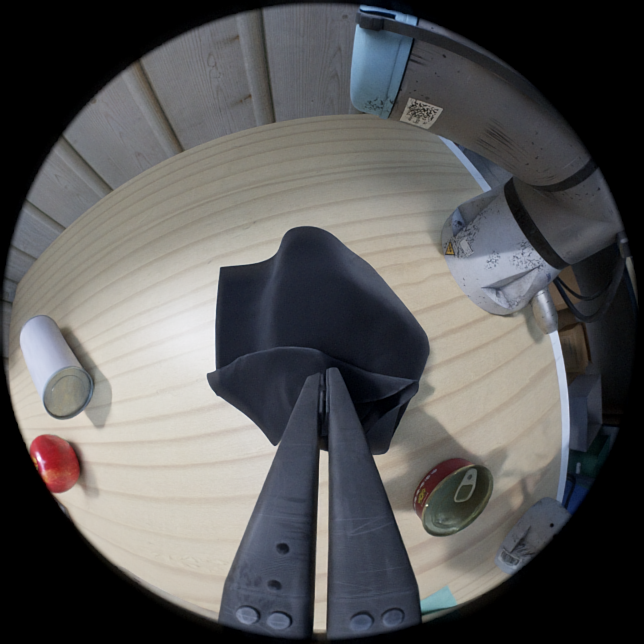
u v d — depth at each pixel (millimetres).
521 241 109
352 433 61
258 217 189
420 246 187
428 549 124
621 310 453
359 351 127
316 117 232
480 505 113
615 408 425
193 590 96
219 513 132
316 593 110
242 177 201
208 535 125
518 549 89
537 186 67
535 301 135
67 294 169
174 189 199
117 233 187
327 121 230
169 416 150
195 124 184
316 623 91
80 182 150
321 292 113
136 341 162
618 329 488
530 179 64
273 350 104
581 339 648
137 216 192
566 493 578
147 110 127
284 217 189
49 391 90
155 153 194
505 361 166
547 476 134
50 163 84
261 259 180
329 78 171
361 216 192
